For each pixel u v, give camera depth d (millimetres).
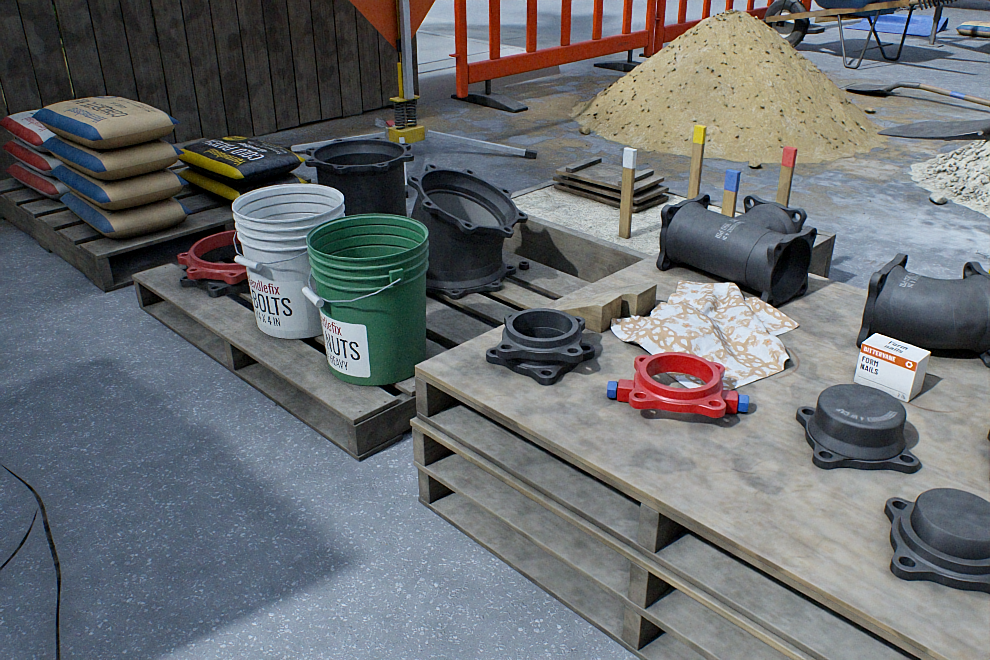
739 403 1635
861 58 6329
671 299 2052
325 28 4761
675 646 1612
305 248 2329
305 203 2562
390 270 2088
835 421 1496
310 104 4850
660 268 2234
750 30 4785
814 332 1941
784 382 1752
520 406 1677
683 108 4622
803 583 1267
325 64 4834
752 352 1848
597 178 3224
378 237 2336
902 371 1669
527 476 1673
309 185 2541
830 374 1779
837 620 1348
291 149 4504
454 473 1881
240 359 2517
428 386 1823
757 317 1958
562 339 1753
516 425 1635
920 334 1787
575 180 3313
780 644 1329
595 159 3377
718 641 1467
